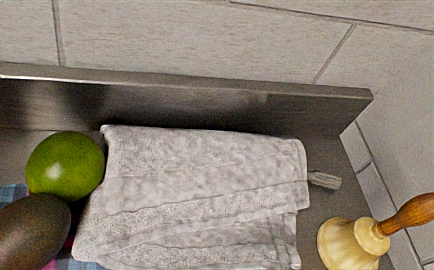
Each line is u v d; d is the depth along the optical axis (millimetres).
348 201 480
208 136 435
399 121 489
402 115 485
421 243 453
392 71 486
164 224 363
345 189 490
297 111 471
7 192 363
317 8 372
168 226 363
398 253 488
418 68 461
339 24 397
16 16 322
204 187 393
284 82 445
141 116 424
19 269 286
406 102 478
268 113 463
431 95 442
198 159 413
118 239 334
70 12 328
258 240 365
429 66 446
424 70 452
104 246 321
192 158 412
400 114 488
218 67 422
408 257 472
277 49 413
